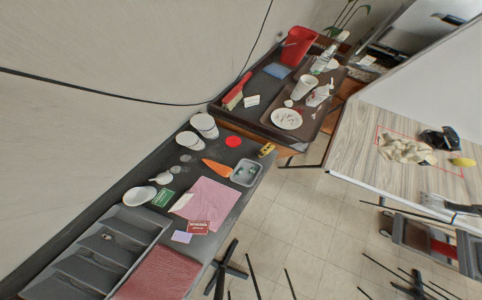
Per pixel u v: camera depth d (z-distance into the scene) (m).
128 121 0.228
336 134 0.722
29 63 0.114
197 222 0.345
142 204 0.348
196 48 0.251
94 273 0.272
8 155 0.137
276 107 0.498
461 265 0.771
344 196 1.336
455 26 0.552
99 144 0.210
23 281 0.237
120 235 0.314
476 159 0.786
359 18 0.842
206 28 0.241
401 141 0.706
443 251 1.012
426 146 0.651
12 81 0.112
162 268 0.299
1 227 0.171
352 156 0.675
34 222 0.202
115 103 0.192
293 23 0.633
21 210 0.178
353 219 1.253
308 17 0.796
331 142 0.715
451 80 0.593
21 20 0.100
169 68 0.229
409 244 1.055
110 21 0.138
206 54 0.282
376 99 0.824
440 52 0.524
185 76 0.272
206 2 0.211
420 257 1.193
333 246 1.136
